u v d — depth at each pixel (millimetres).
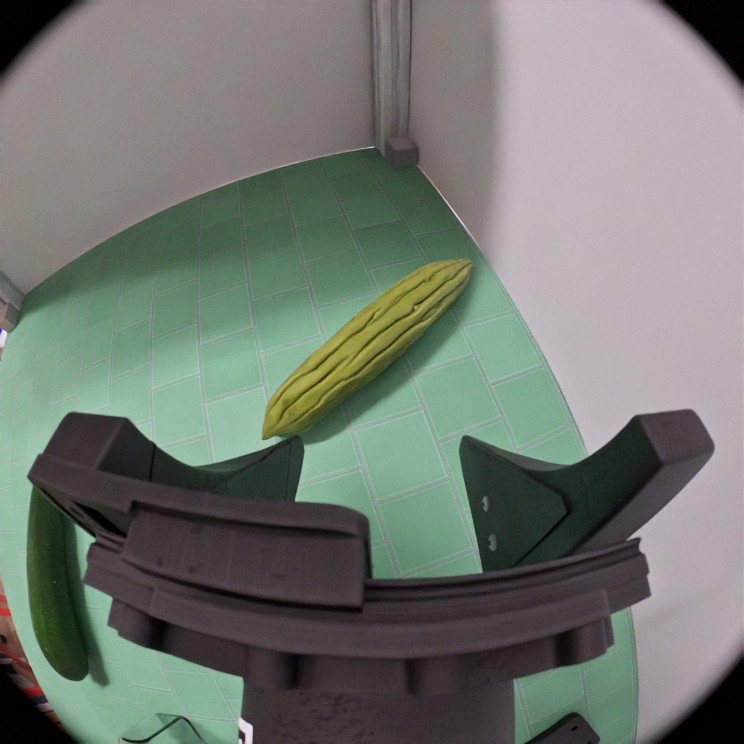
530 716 115
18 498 181
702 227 72
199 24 145
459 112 206
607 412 168
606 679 117
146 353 239
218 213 305
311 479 198
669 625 97
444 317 241
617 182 108
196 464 202
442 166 273
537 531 73
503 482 98
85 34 83
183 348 239
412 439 206
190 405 220
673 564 108
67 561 163
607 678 117
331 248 273
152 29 125
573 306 178
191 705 123
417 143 301
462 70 171
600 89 85
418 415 213
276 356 233
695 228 76
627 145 91
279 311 249
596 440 183
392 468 199
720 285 72
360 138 330
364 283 256
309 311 247
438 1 135
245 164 315
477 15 117
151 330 248
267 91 243
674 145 66
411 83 248
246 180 328
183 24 137
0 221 185
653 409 128
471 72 164
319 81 250
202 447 207
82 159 207
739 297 64
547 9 72
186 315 252
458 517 185
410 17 177
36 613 100
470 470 135
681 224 83
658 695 73
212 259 277
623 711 92
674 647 83
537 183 166
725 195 54
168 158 266
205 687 133
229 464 95
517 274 228
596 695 111
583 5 53
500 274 252
